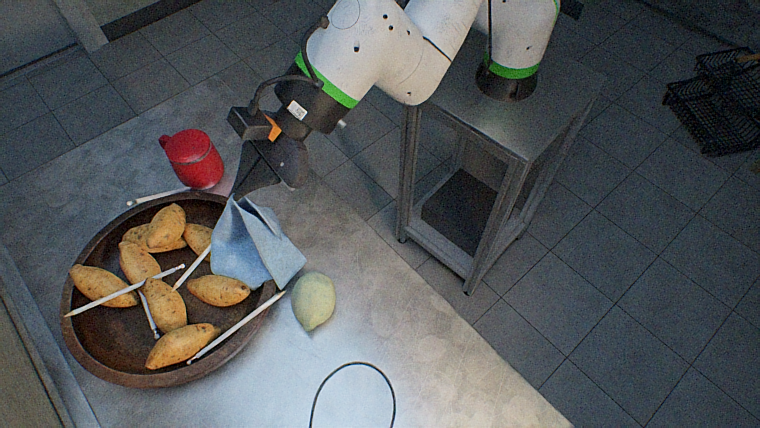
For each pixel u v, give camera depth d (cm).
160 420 72.9
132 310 81.2
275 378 76.2
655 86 236.3
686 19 259.7
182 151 88.1
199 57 249.5
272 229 75.5
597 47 252.4
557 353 165.2
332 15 59.0
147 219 87.9
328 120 63.0
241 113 59.5
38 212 93.5
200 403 74.2
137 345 77.9
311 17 267.5
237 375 76.5
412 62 64.4
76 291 78.8
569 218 194.9
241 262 80.8
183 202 88.3
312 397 74.6
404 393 74.9
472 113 113.2
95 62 247.4
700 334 168.7
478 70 117.6
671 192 201.7
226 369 77.0
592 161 211.0
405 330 80.3
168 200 87.5
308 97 60.5
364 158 212.4
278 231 78.0
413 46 63.1
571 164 210.1
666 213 196.1
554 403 156.4
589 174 207.1
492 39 106.2
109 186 96.8
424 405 73.9
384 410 73.5
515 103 114.9
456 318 81.4
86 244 82.6
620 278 180.4
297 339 79.6
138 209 86.4
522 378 76.0
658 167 209.0
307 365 77.3
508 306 174.5
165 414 73.4
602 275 181.1
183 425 72.5
